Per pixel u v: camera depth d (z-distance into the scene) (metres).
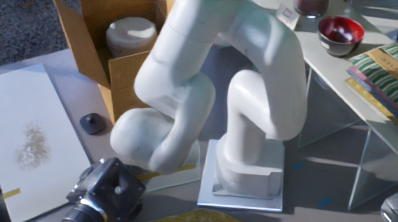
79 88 1.329
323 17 1.231
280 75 0.817
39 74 1.346
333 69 1.080
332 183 1.175
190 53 0.785
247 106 0.972
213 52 1.504
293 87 0.853
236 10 0.829
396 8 1.674
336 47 1.066
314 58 1.102
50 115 1.239
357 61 0.996
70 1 2.756
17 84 1.309
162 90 0.788
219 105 1.334
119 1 1.405
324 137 1.285
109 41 1.343
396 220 1.062
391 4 1.690
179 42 0.778
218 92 1.373
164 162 0.808
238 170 1.071
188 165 1.102
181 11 0.776
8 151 1.143
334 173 1.199
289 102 0.870
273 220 1.083
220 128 1.272
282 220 1.085
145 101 0.807
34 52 2.402
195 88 0.795
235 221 1.059
